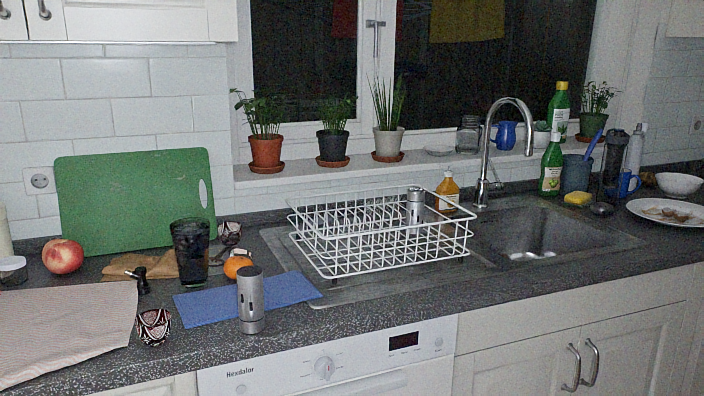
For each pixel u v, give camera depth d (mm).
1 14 951
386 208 1704
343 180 1712
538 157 1964
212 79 1472
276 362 1104
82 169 1391
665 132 2206
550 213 1791
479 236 1780
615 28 2184
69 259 1270
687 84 2174
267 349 1056
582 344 1480
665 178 2002
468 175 1893
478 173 1907
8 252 1286
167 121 1459
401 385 1212
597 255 1439
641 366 1612
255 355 1050
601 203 1747
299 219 1672
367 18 1803
